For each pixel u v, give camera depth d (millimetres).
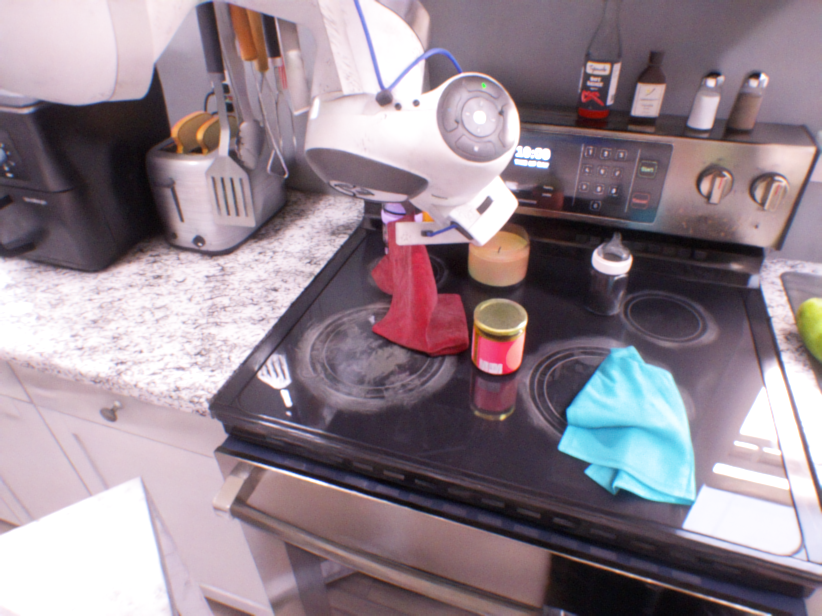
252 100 1197
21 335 875
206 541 1142
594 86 865
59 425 1027
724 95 905
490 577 726
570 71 959
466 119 415
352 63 430
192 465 946
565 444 683
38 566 695
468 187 469
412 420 720
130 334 873
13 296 962
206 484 988
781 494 624
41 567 694
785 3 812
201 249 1050
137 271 1021
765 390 754
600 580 649
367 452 680
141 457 1010
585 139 884
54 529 735
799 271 990
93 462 1094
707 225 893
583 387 764
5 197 940
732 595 607
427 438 696
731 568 603
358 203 1235
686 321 878
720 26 853
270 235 1123
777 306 907
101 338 866
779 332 854
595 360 808
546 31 935
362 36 439
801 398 743
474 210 564
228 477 774
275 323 894
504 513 701
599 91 867
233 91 859
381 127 430
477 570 727
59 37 297
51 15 291
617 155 879
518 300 930
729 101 907
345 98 437
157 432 917
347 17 438
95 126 937
